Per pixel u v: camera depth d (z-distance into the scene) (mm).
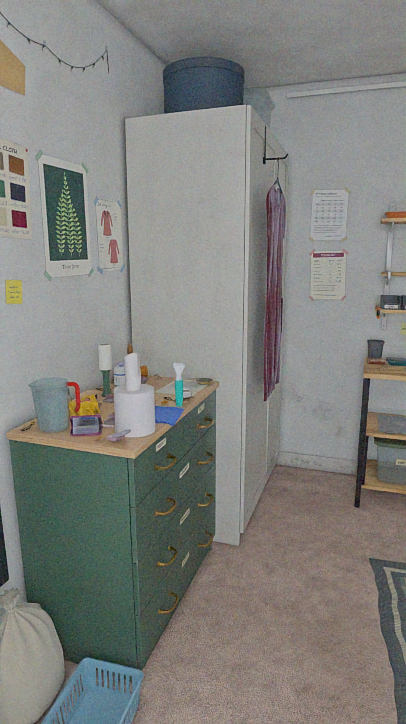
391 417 2854
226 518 2319
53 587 1589
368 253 2796
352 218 2785
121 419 1449
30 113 1517
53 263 1691
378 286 2816
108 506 1434
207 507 2117
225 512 2314
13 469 1535
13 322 1520
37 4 1500
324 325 2971
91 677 1522
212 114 1938
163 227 2113
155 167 2067
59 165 1679
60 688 1503
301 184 2840
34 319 1617
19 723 1358
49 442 1444
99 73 1876
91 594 1537
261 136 2109
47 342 1694
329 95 2685
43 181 1604
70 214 1766
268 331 2218
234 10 1897
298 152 2807
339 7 1865
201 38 2148
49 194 1640
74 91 1730
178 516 1765
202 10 1897
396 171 2654
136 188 2117
